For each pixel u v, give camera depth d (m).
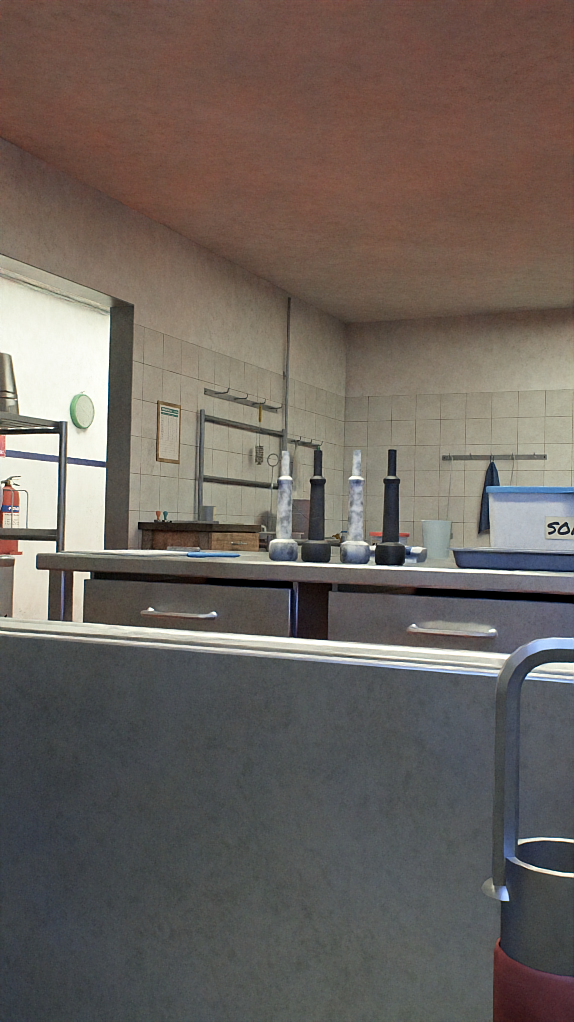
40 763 0.580
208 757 0.535
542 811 0.463
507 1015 0.304
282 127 4.263
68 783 0.571
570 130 4.234
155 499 5.638
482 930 0.473
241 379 6.568
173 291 5.787
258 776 0.523
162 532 5.451
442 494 7.884
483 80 3.785
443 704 0.484
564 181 4.841
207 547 5.307
